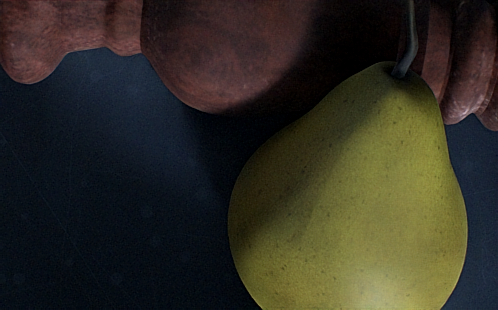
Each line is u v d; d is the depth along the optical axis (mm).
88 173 279
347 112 213
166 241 278
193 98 234
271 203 222
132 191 278
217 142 279
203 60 223
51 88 280
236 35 220
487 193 278
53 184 279
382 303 218
